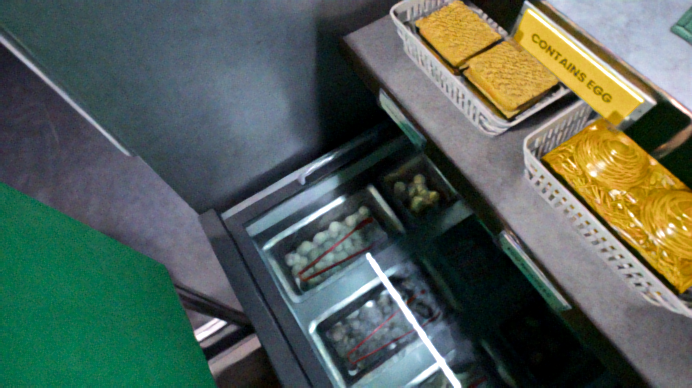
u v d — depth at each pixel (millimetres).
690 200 425
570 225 489
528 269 481
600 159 455
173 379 625
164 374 604
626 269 431
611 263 456
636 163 446
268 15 561
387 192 982
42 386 369
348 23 666
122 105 542
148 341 615
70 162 1986
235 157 789
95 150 2011
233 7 519
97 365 460
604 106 273
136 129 590
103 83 500
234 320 1448
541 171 457
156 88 552
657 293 438
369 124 1000
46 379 377
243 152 791
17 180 1955
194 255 1745
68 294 491
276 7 558
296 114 790
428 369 806
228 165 797
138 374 534
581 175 473
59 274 494
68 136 2057
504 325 907
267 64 637
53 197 1904
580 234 480
